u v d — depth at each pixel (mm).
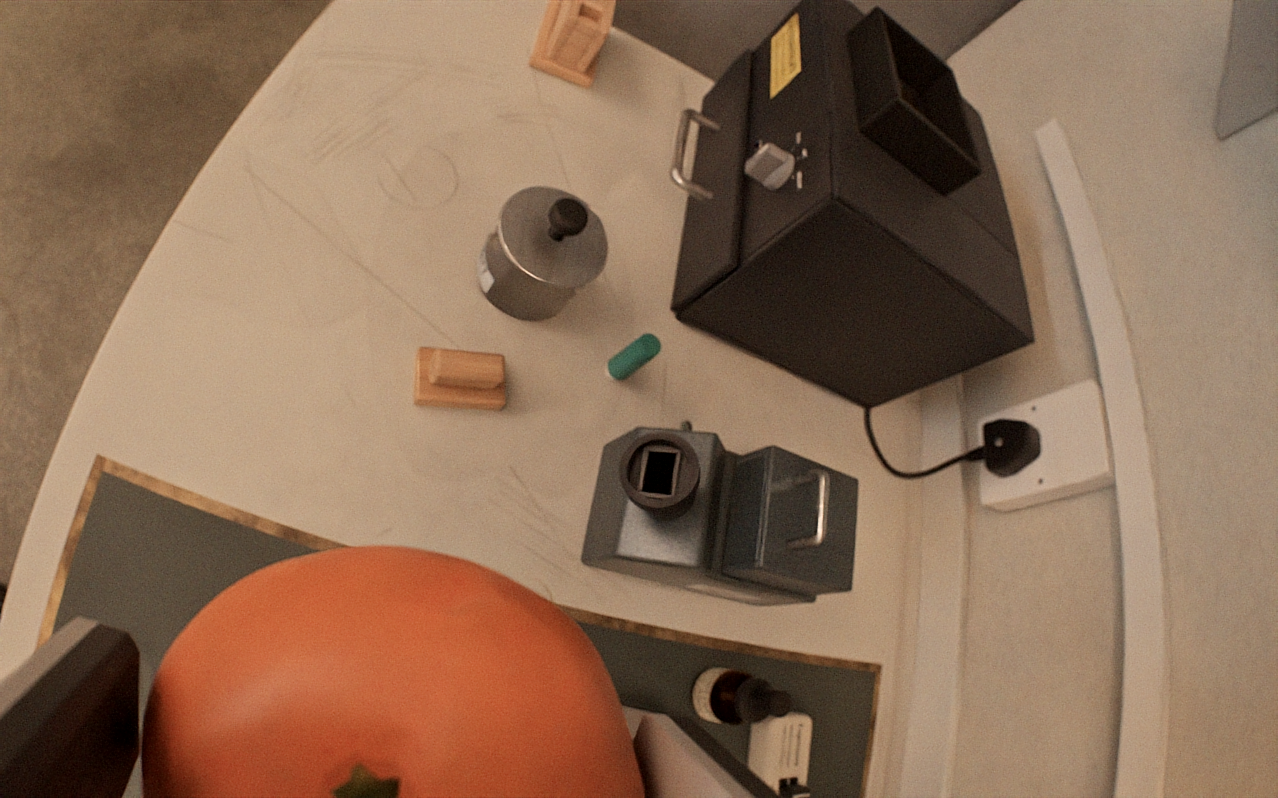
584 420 387
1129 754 261
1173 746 249
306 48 375
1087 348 413
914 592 478
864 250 330
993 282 356
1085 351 414
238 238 320
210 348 297
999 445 410
